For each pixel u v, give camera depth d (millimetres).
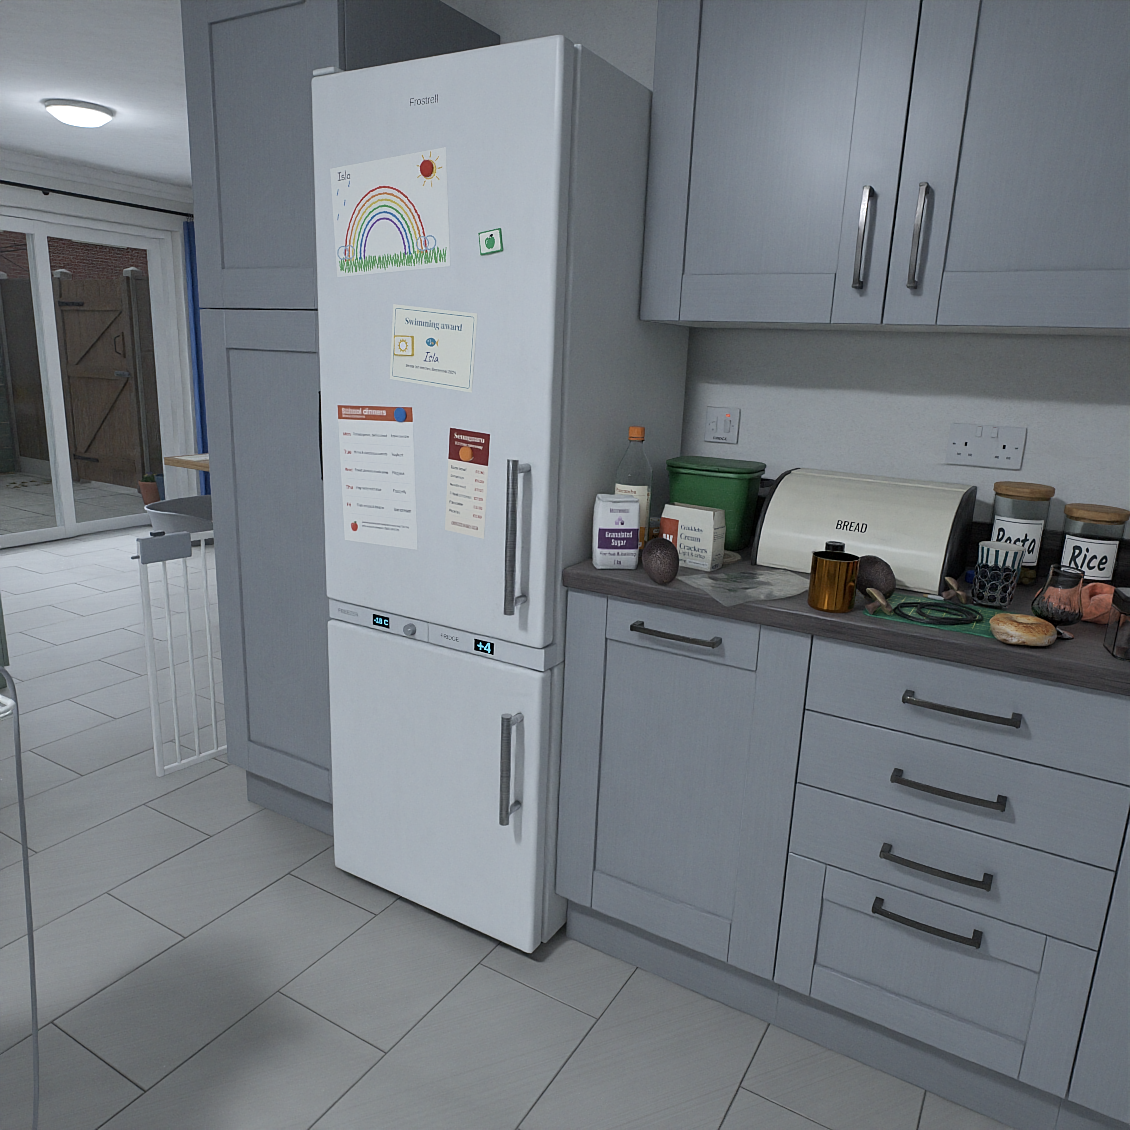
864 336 1901
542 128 1477
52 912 2011
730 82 1646
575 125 1512
